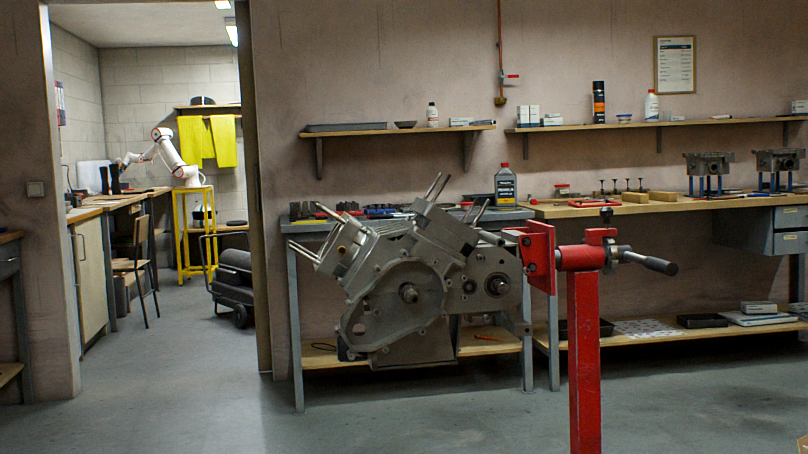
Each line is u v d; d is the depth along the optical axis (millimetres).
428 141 4336
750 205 3956
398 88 4283
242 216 8904
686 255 4629
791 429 3314
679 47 4488
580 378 1923
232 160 8518
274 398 4035
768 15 4559
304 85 4207
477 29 4315
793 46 4600
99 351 5176
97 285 5357
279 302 4301
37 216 4071
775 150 4137
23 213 4060
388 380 4256
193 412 3874
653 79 4493
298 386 3763
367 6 4215
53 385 4166
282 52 4173
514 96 4383
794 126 4651
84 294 5001
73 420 3835
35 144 4036
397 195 4339
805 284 4762
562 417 3577
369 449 3302
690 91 4524
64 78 7102
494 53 4342
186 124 8422
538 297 4519
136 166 8680
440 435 3424
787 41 4592
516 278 1809
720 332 4125
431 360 1842
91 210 5290
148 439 3533
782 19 4574
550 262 1820
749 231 4205
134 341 5411
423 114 4317
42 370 4150
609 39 4432
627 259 1895
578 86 4432
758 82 4590
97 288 5352
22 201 4053
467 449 3255
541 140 4430
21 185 4045
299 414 3767
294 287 3714
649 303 4624
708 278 4664
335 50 4213
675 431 3350
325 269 1775
